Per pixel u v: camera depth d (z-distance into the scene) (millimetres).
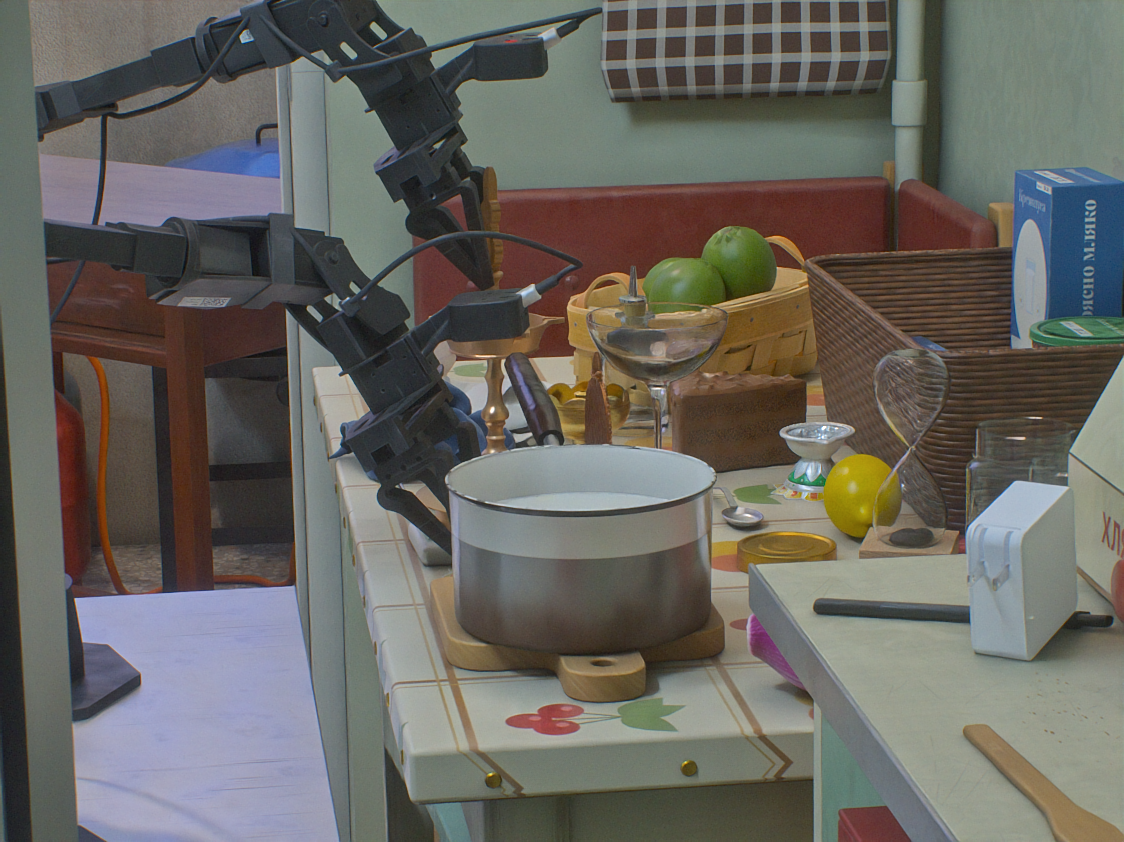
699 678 1738
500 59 1991
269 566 4752
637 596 1719
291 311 1939
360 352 1917
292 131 3065
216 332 3345
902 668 1395
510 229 2964
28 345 806
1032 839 1178
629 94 2976
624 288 2516
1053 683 1370
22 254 800
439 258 2961
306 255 1900
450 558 1981
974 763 1265
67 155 4733
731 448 2221
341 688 3210
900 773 1255
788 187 2995
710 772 1648
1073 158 2613
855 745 1338
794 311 2485
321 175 3078
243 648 2349
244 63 2042
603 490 1858
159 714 2194
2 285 783
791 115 3040
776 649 1683
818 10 2975
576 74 3000
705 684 1727
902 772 1254
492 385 2068
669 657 1769
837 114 3046
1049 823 1189
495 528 1721
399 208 3007
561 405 2180
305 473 3162
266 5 2003
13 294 793
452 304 1895
